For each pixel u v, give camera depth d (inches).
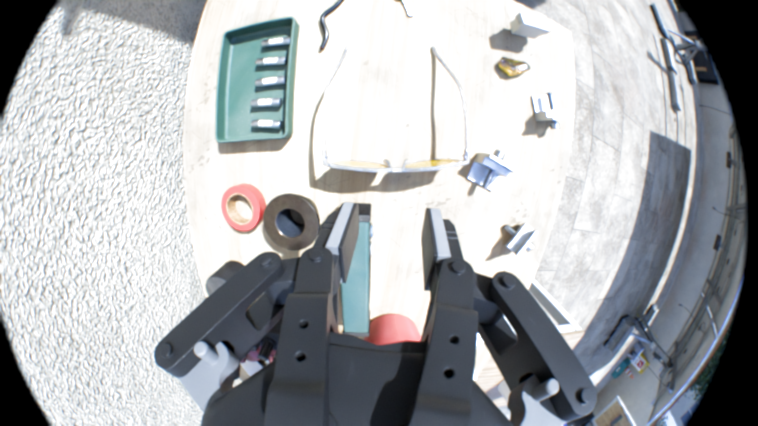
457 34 7.74
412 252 11.20
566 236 41.52
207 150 9.82
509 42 7.57
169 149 10.03
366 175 10.07
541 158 9.36
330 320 2.35
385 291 12.00
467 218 10.54
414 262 11.38
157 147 9.00
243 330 2.53
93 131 4.37
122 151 6.52
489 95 8.62
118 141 6.10
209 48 7.98
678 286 44.48
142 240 8.65
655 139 29.54
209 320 2.13
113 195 6.38
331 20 7.76
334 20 7.76
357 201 10.47
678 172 30.25
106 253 6.01
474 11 7.19
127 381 5.42
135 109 6.62
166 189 10.37
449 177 9.95
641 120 29.04
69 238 3.68
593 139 33.76
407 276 11.65
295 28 7.36
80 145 3.80
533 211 10.27
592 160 35.34
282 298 3.17
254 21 7.63
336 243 3.43
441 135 9.37
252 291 2.58
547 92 7.68
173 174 10.80
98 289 5.23
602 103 30.47
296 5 7.42
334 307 3.28
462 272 2.81
